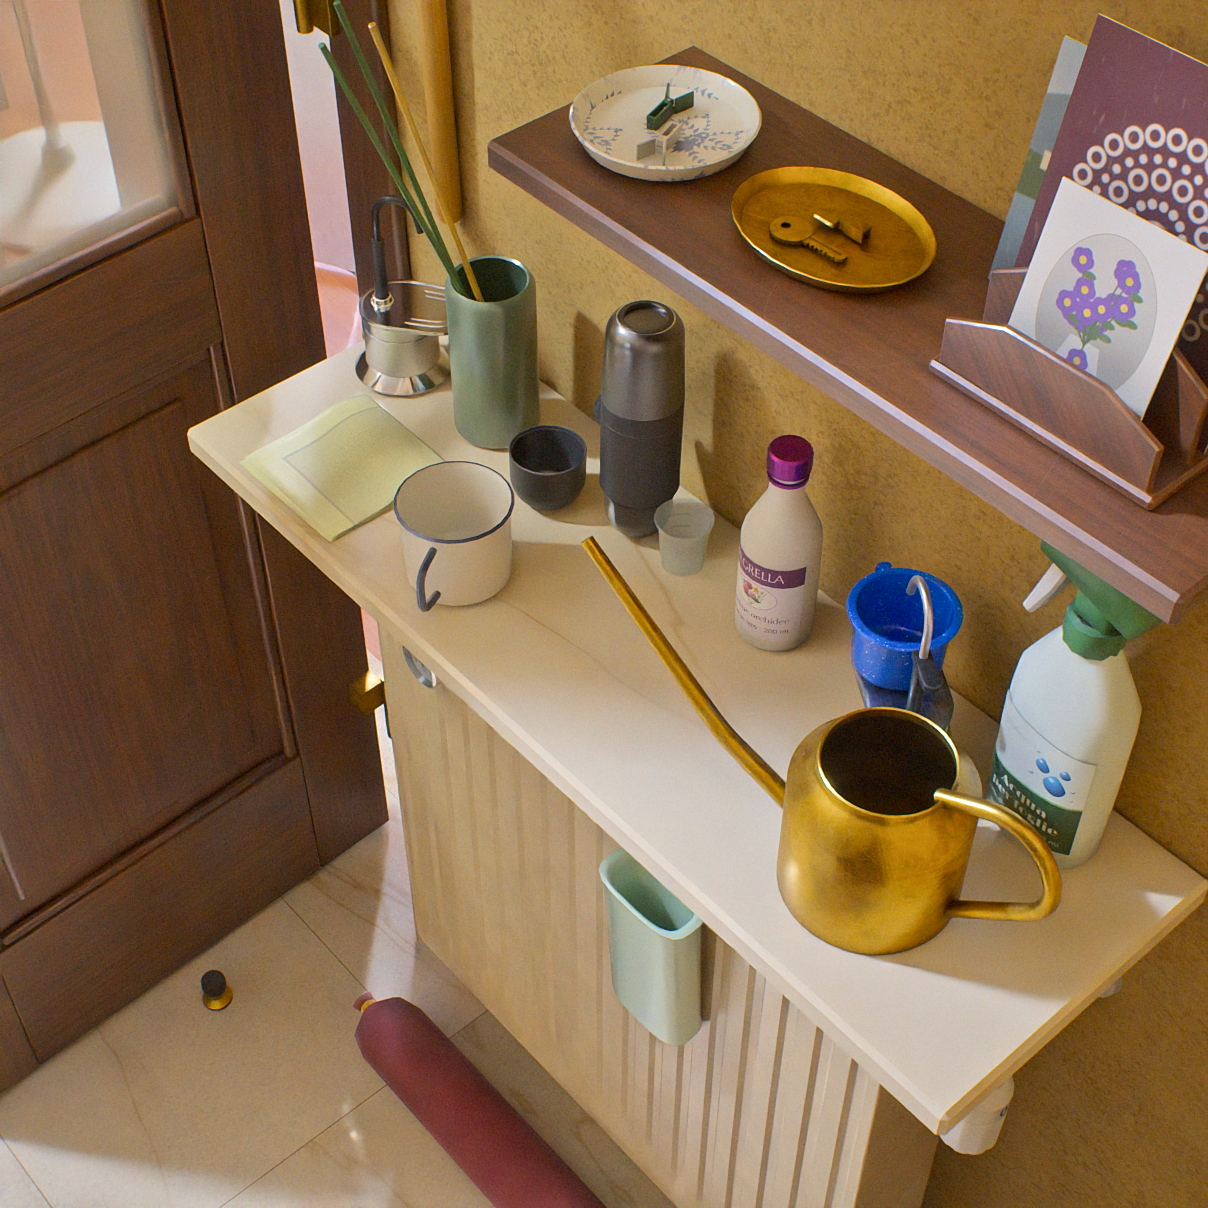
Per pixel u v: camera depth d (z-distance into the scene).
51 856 1.879
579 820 1.516
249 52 1.507
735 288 1.002
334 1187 1.960
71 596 1.703
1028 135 1.006
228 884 2.114
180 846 2.012
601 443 1.345
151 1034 2.085
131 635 1.787
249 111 1.539
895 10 1.036
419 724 1.680
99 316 1.545
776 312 0.988
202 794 2.011
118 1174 1.970
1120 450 0.878
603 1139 1.998
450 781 1.696
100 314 1.545
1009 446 0.914
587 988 1.675
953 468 0.919
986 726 1.274
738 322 0.996
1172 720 1.145
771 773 1.195
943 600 1.207
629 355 1.269
